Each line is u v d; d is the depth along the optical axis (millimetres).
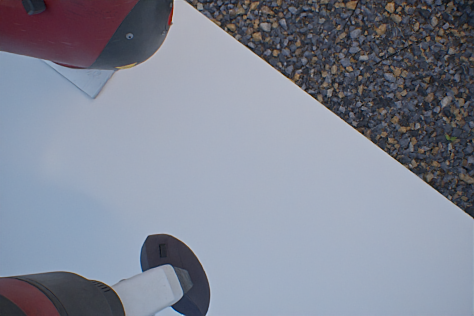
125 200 720
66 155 721
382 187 719
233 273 717
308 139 721
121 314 291
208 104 723
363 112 1496
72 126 722
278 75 723
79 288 247
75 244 718
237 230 718
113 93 723
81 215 719
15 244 718
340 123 722
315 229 718
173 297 317
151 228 719
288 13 1501
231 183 720
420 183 720
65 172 721
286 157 721
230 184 720
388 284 716
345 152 721
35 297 207
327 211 719
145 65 724
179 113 722
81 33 348
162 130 722
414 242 718
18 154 721
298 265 717
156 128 722
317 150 721
